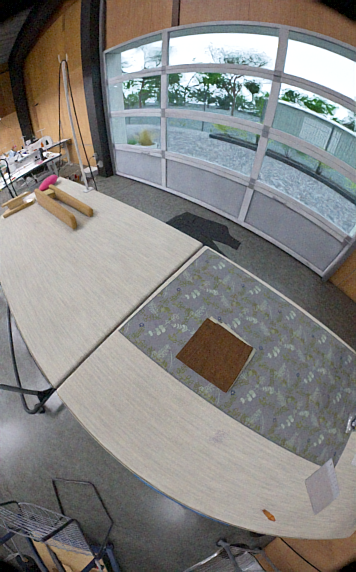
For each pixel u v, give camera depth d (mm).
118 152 2540
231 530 523
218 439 390
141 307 601
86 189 1034
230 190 1940
